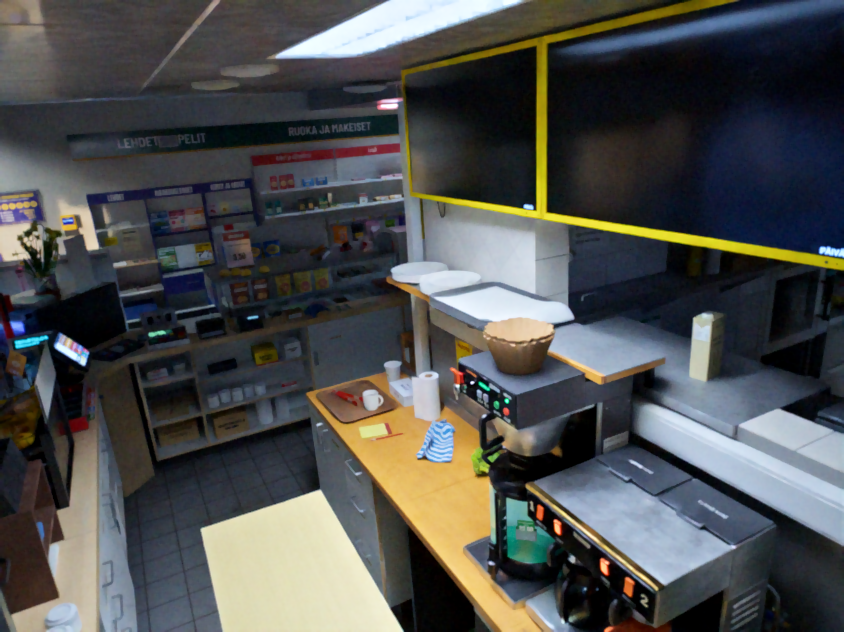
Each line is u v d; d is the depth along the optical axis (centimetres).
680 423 167.3
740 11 125.7
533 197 199.3
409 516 224.8
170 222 775.7
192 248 786.6
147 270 784.6
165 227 772.6
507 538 184.5
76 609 177.7
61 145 707.8
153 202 767.0
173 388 478.8
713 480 166.5
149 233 774.2
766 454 150.2
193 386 462.2
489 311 209.4
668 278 280.4
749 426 154.2
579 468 168.8
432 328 306.9
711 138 137.3
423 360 315.6
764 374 182.8
